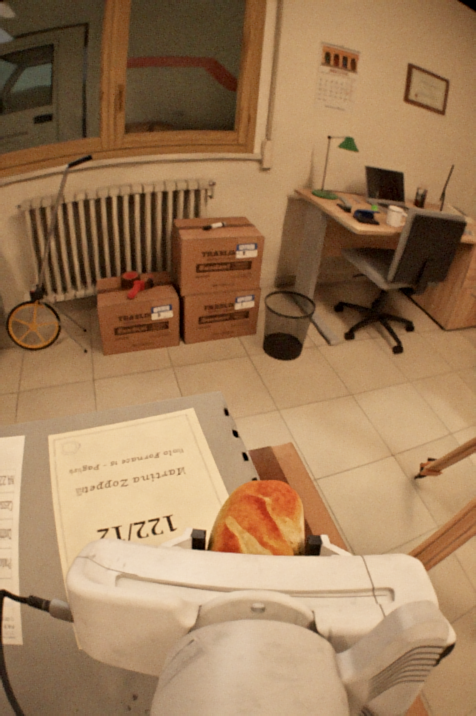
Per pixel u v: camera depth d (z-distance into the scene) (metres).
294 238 2.484
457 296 2.242
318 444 1.659
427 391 1.963
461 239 1.884
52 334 2.127
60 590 0.344
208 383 1.904
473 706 0.729
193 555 0.208
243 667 0.100
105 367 1.942
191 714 0.083
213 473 0.483
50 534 0.394
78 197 1.771
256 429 1.705
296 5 1.376
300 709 0.082
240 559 0.206
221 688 0.091
